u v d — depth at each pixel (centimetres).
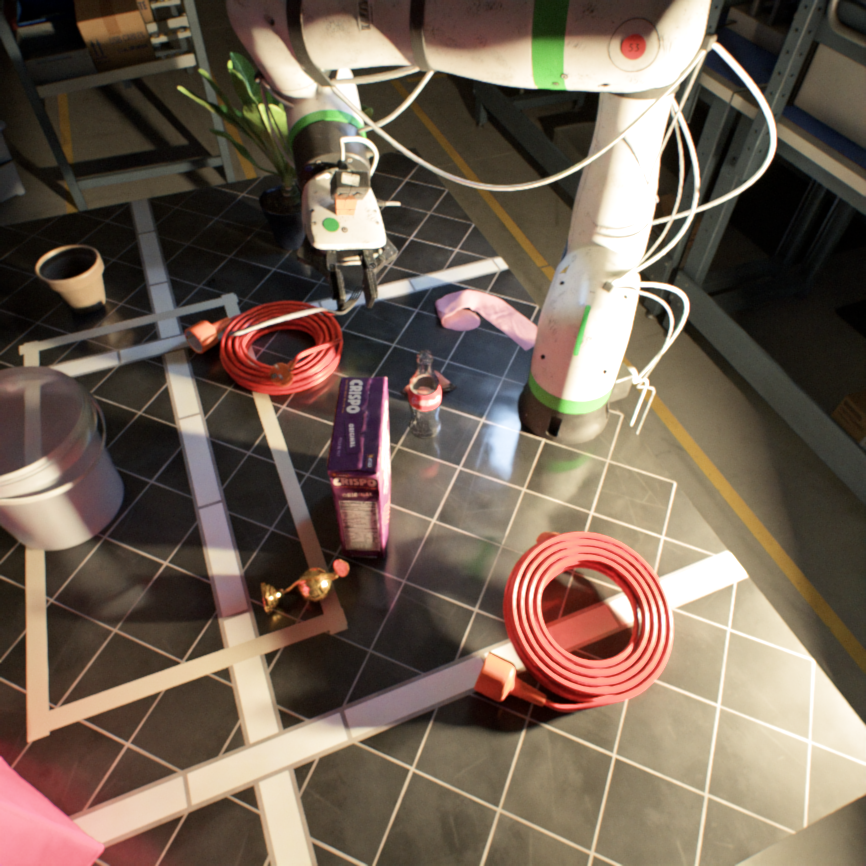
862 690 173.9
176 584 92.2
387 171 162.6
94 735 79.6
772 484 215.6
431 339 124.5
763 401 238.9
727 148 353.7
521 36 66.8
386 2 71.2
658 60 64.7
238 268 137.5
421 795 75.9
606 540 89.5
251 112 110.0
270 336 124.5
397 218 149.8
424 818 74.5
